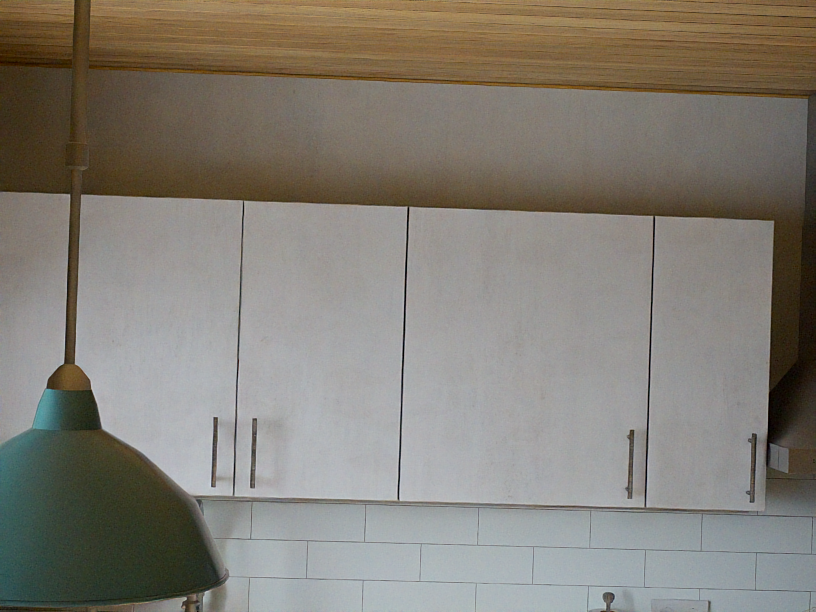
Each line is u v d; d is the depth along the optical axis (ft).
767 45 10.916
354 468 11.905
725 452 12.048
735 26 10.284
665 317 12.035
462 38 11.043
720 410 12.049
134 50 12.029
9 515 4.644
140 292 11.836
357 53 11.828
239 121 12.972
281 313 11.888
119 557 4.656
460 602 12.997
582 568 13.050
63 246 11.810
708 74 12.248
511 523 13.024
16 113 12.881
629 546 13.072
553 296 11.993
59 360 11.801
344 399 11.906
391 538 12.973
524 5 9.841
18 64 12.814
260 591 12.915
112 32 11.277
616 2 9.646
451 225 11.959
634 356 12.020
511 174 13.081
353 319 11.915
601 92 13.126
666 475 12.024
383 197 13.026
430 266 11.948
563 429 11.987
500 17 10.245
